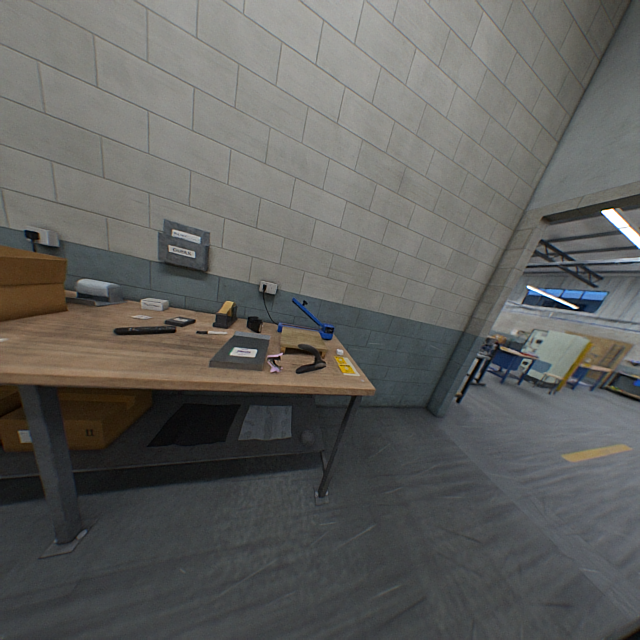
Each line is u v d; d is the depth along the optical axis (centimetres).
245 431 104.3
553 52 116.9
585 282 680.7
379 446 137.7
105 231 88.2
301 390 62.6
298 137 96.2
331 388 66.0
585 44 120.8
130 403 87.9
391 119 105.0
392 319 154.3
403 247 134.4
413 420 180.1
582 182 124.8
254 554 70.6
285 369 69.9
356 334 149.3
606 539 112.0
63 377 42.4
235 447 93.9
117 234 89.7
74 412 74.8
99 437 76.5
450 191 129.7
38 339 51.4
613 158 113.9
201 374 54.6
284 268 116.6
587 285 725.1
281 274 117.3
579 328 724.6
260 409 123.4
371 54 93.0
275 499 89.3
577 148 130.4
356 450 129.0
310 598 64.1
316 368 75.4
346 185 110.2
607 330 662.1
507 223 153.2
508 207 148.0
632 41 115.5
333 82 92.6
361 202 115.8
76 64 70.3
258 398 133.2
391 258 134.8
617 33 122.3
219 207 97.1
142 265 96.5
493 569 84.4
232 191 96.3
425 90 104.8
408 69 99.3
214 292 110.2
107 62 72.1
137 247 93.5
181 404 111.2
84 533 65.0
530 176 143.8
